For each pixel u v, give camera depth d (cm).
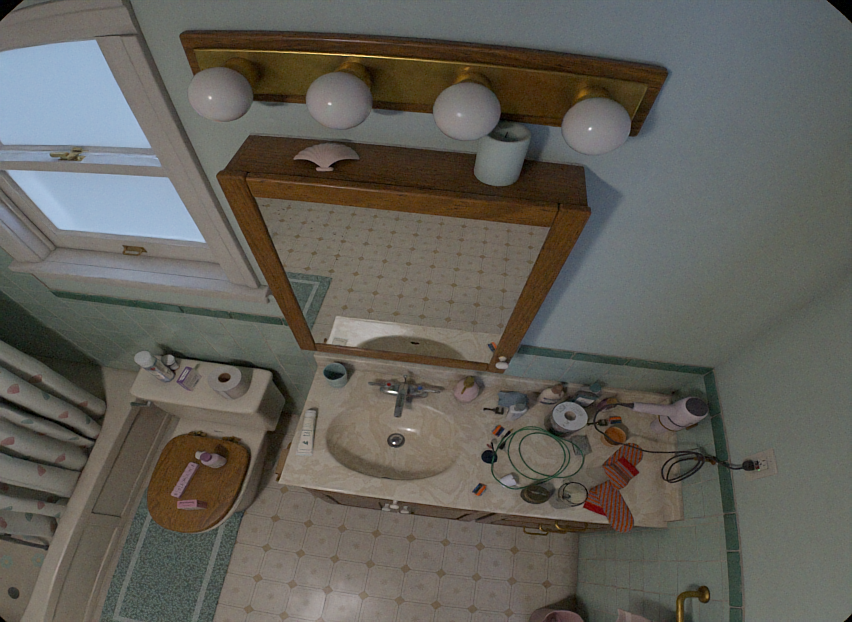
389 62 56.1
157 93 64.8
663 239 83.5
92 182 97.9
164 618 175.3
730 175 67.8
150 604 178.2
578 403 151.7
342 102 51.7
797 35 46.1
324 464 141.7
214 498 169.1
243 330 144.7
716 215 76.0
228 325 142.7
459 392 148.5
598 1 47.9
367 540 201.1
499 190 65.7
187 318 142.1
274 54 56.5
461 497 137.3
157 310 139.3
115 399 196.9
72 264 119.6
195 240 114.8
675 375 135.1
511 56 54.1
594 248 88.6
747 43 48.8
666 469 139.3
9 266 118.6
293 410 228.2
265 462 219.2
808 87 52.0
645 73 53.3
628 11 48.3
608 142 51.6
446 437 156.5
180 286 116.3
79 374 203.2
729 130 60.6
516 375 150.2
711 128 60.9
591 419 153.5
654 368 131.5
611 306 106.6
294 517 205.7
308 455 143.0
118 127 87.3
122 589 180.8
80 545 168.8
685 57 52.2
